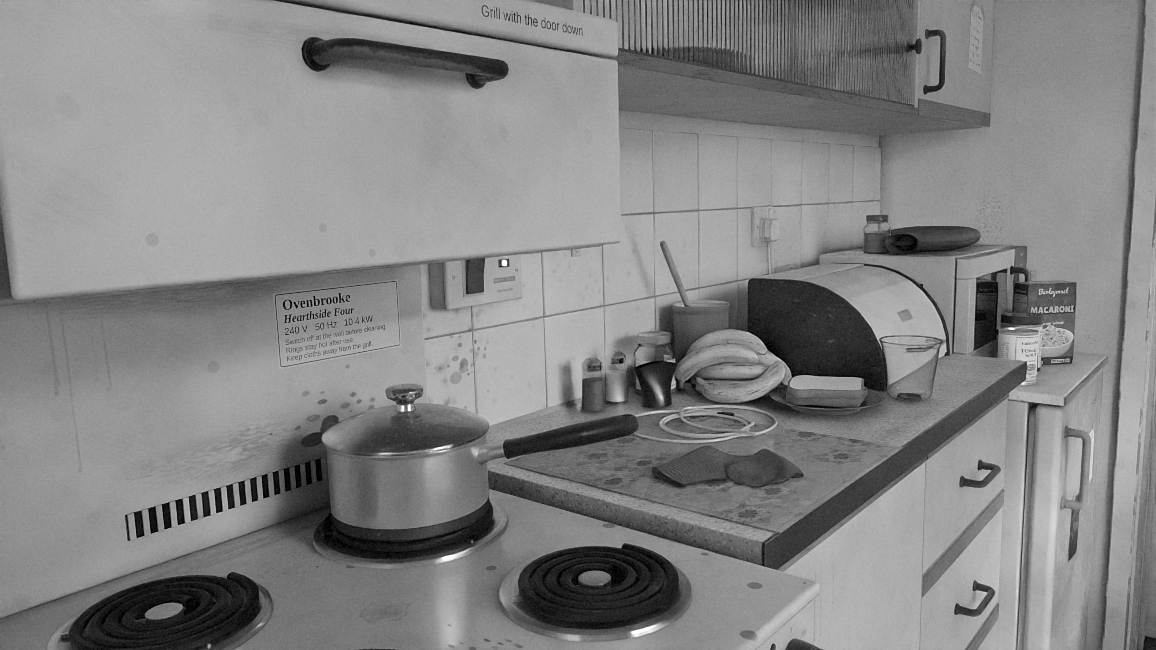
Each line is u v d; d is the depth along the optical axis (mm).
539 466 1080
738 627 694
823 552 1018
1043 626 1735
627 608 698
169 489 850
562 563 788
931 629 1388
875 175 2367
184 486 862
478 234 708
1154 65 1947
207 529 884
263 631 710
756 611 719
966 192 2256
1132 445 2074
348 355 1002
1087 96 2052
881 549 1175
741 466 1031
